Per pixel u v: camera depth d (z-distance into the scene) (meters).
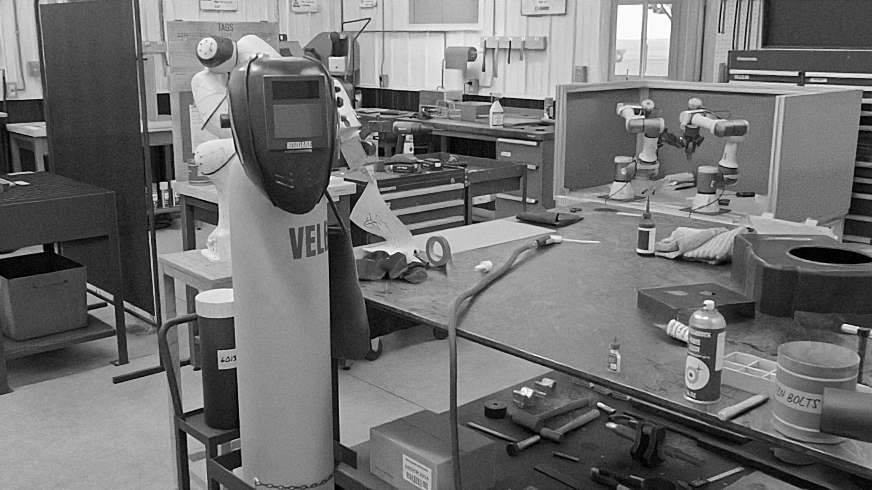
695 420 2.957
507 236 2.990
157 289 4.167
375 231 2.868
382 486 2.580
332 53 8.287
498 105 6.458
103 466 3.323
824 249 2.468
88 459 3.378
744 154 4.919
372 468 2.652
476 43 7.269
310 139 1.890
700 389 1.634
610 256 2.733
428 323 2.267
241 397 2.178
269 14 8.100
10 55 6.684
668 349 1.925
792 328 2.064
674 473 2.659
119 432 3.607
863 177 4.585
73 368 4.297
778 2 5.218
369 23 8.225
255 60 1.938
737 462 2.728
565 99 4.786
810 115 4.067
